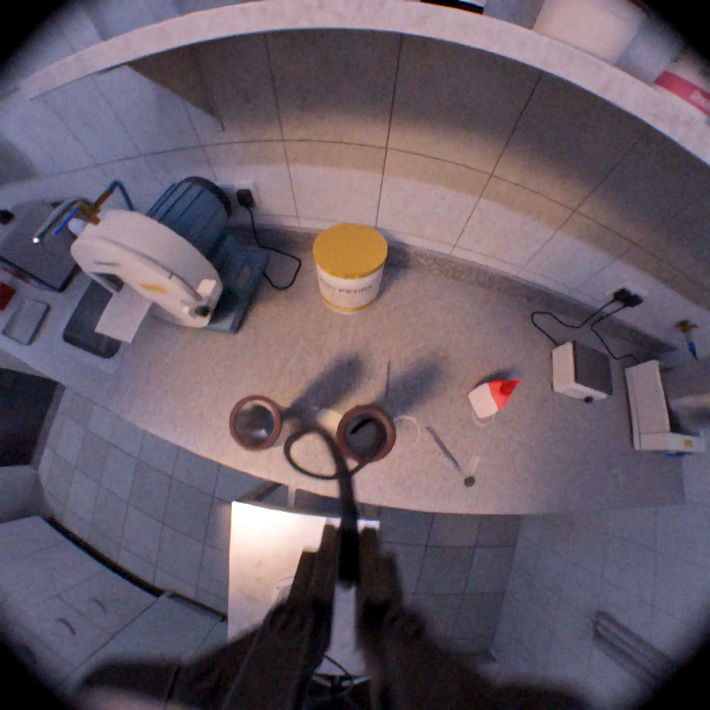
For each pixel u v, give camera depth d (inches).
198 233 14.49
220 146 13.74
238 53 7.74
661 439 14.36
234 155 14.58
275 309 21.62
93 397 17.59
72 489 40.11
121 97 9.09
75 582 24.60
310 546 17.11
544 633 24.40
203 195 14.22
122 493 42.08
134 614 25.28
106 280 13.04
